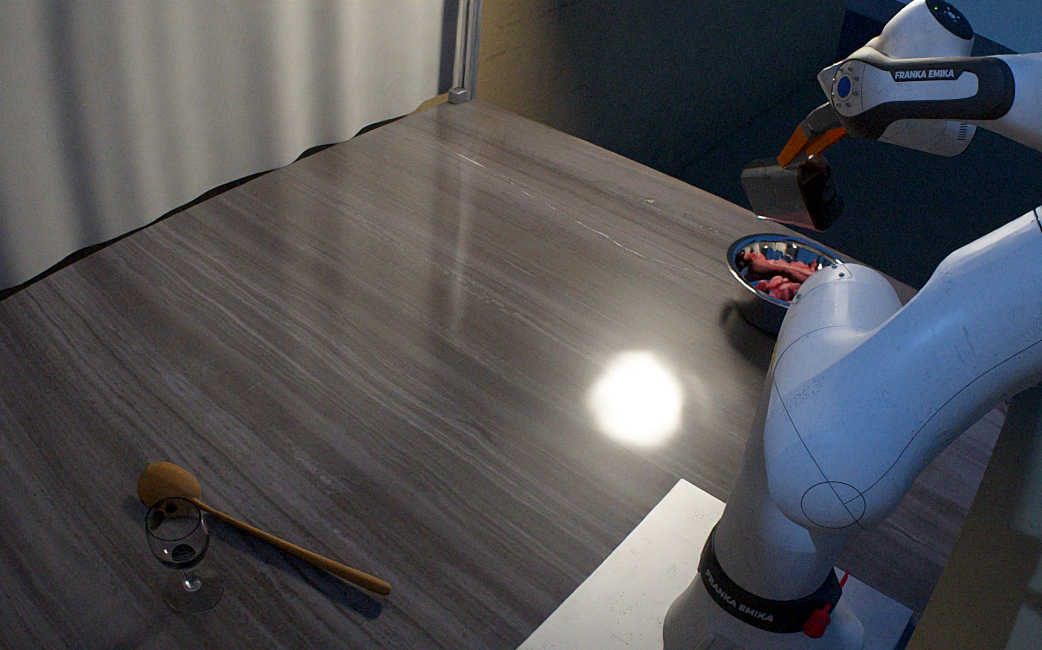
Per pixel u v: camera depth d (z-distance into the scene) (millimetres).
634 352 1205
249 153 1495
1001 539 2033
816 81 4634
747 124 3987
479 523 946
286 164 1556
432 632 830
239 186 1486
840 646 736
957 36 821
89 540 866
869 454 518
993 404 535
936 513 996
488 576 890
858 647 751
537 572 899
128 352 1116
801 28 4124
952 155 882
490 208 1483
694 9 2983
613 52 2633
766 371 1195
